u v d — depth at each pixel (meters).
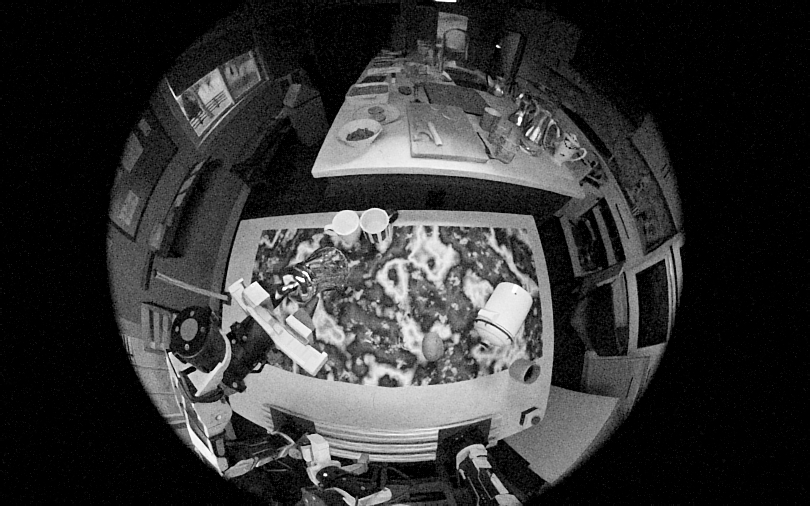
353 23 1.454
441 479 0.389
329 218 0.688
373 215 0.629
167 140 0.374
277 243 0.650
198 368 0.068
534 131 0.503
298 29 1.194
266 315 0.181
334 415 0.413
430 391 0.454
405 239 0.649
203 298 1.008
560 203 0.673
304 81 1.853
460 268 0.607
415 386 0.464
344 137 0.562
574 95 0.998
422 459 0.304
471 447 0.262
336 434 0.351
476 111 0.711
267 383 0.438
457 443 0.307
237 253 0.636
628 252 0.588
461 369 0.478
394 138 0.605
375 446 0.336
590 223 1.319
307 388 0.449
